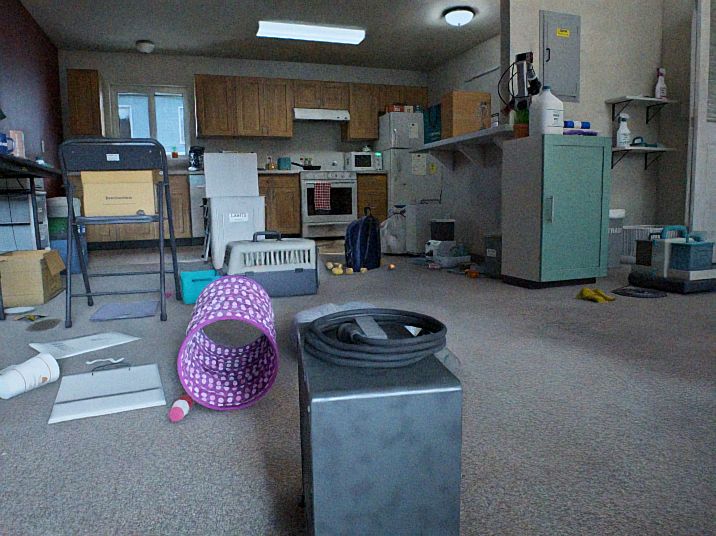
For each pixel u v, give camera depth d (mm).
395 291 2716
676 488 807
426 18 5258
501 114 3506
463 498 806
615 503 775
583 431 1027
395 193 6711
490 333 1816
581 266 2692
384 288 2818
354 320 697
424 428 513
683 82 3663
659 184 3926
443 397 511
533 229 2636
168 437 1042
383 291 2724
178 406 1135
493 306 2277
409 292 2677
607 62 3648
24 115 4474
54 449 990
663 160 3876
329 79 6996
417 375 536
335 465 503
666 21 3750
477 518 753
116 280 3340
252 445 1004
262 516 770
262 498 818
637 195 3887
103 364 1539
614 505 770
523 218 2708
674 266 2541
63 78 5925
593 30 3575
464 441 1002
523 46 3396
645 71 3779
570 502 784
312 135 7008
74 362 1562
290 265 2597
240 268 2506
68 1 4515
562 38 3482
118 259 4716
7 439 1032
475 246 3735
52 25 5094
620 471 868
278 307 2358
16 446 1001
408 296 2565
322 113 6604
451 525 533
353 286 2908
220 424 1103
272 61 6713
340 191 7121
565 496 801
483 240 3630
